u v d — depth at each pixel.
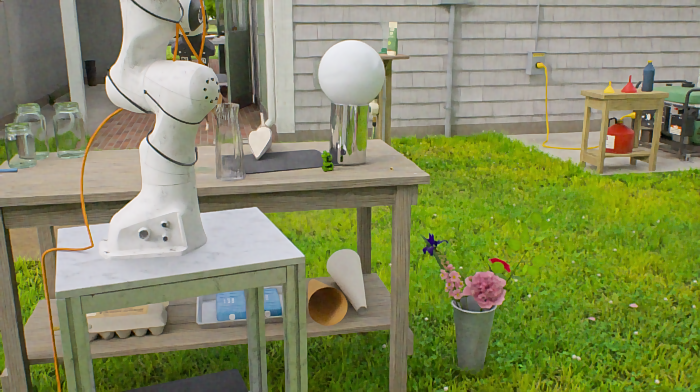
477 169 5.293
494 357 2.333
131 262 1.320
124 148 6.188
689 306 2.775
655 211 4.039
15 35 7.893
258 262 1.319
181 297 1.277
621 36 6.814
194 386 1.638
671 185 4.761
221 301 2.143
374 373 2.178
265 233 1.494
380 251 3.450
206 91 1.283
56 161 2.064
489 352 2.432
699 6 6.922
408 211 1.925
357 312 2.145
